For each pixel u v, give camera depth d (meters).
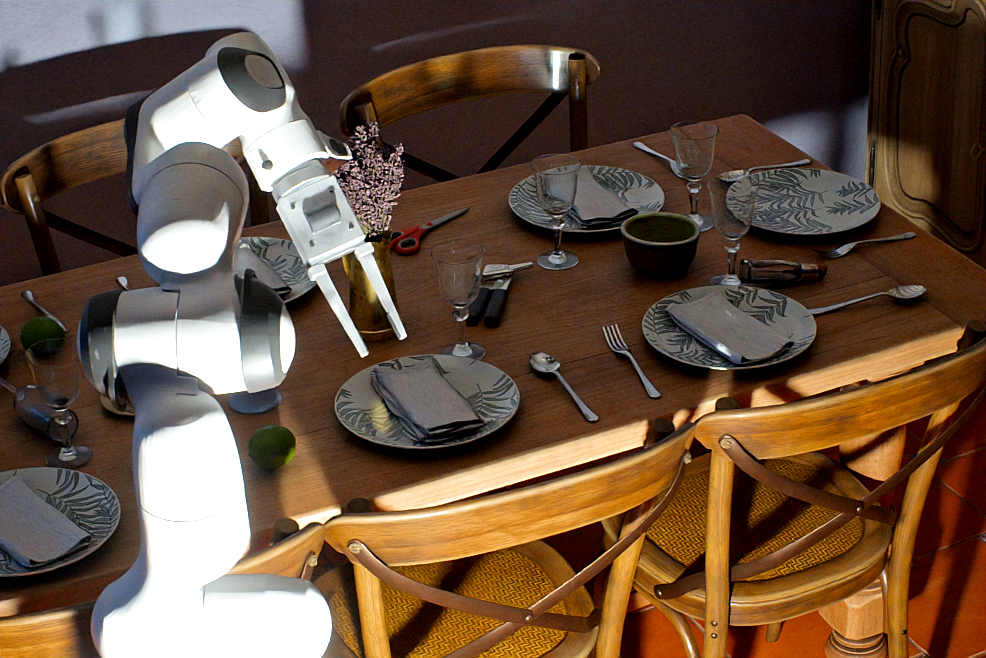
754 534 3.416
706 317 3.379
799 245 3.623
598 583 3.587
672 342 3.325
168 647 2.242
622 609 3.127
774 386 3.227
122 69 4.300
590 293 3.495
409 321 3.431
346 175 3.249
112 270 3.626
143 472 2.128
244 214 2.237
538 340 3.362
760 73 5.011
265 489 3.009
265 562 2.667
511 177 3.900
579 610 3.256
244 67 2.422
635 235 3.580
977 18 4.428
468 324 3.416
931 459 3.286
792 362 3.275
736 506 3.489
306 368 3.308
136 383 2.139
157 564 2.190
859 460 3.567
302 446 3.108
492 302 3.443
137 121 2.453
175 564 2.177
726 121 4.096
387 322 3.368
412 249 3.635
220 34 4.365
